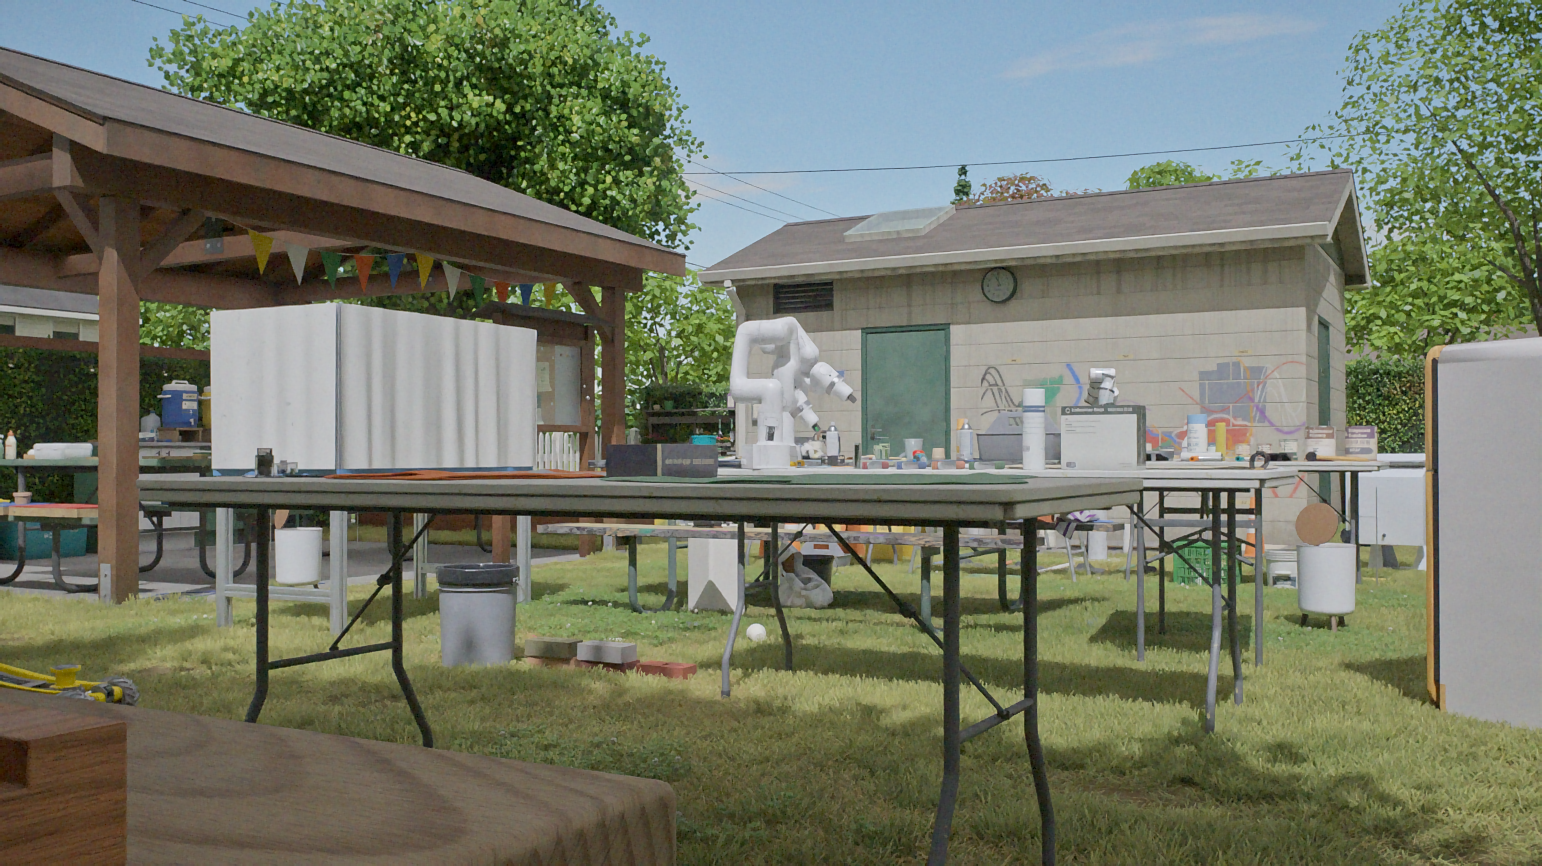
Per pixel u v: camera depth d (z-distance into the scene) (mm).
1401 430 13767
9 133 9028
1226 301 11528
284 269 12491
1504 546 3688
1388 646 5121
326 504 2386
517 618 5978
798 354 4332
